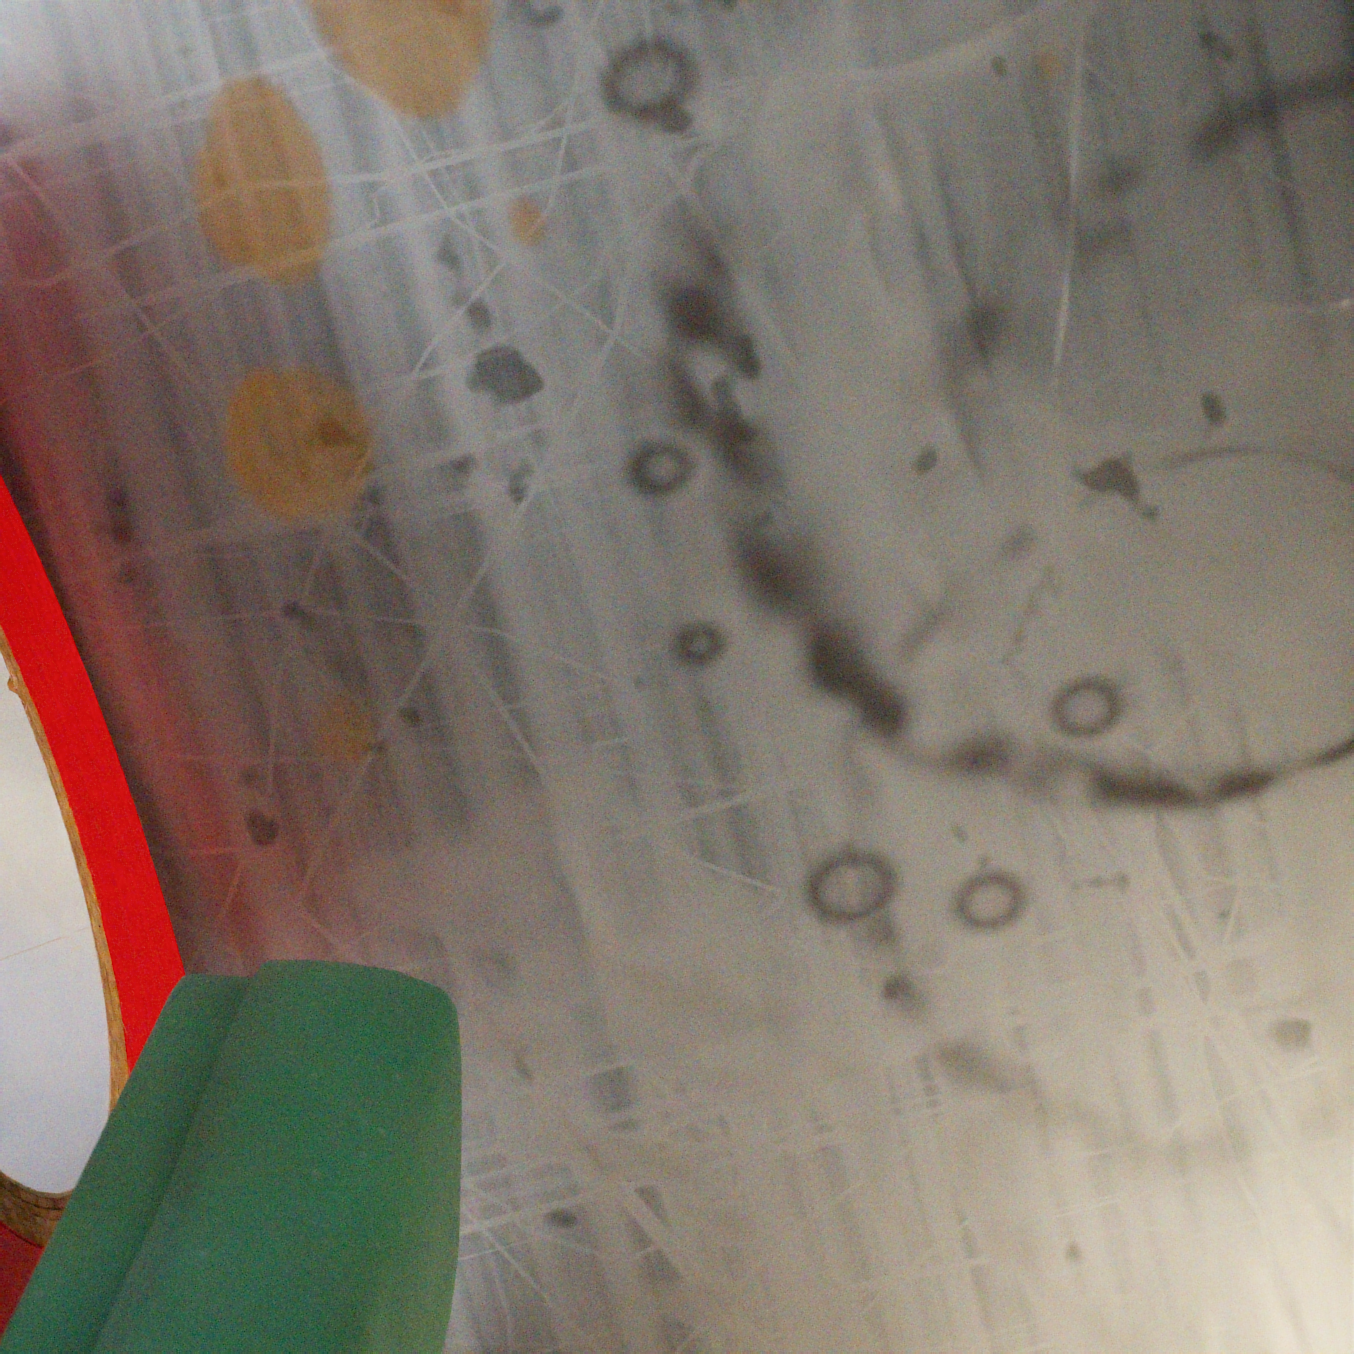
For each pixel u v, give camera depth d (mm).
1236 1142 162
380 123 149
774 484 154
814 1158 161
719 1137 160
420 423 152
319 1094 93
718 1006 159
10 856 135
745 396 153
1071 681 157
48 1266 83
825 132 150
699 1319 162
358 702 155
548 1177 160
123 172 149
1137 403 154
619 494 153
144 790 155
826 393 153
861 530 154
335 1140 91
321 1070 95
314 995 101
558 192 150
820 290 152
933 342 153
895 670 156
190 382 151
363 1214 88
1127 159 151
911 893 158
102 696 154
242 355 151
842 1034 160
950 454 154
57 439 151
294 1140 90
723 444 151
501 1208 160
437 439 152
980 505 154
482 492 153
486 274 151
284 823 156
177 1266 82
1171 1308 164
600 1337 162
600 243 151
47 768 136
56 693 143
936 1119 161
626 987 158
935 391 153
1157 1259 163
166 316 150
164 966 146
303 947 157
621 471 153
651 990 159
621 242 151
